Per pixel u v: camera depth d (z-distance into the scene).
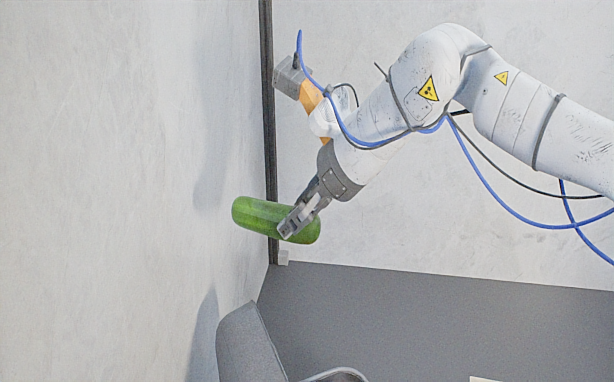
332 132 0.739
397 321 1.482
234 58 1.187
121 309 0.725
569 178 0.579
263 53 1.416
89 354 0.649
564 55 1.386
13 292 0.507
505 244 1.600
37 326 0.546
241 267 1.337
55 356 0.579
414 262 1.648
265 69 1.439
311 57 1.440
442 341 1.430
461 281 1.633
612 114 1.432
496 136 0.614
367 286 1.595
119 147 0.696
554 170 0.588
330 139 0.760
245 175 1.329
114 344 0.710
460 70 0.626
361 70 1.442
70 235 0.596
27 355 0.532
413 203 1.575
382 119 0.684
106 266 0.679
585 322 1.513
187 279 0.967
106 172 0.667
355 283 1.603
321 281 1.604
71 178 0.592
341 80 1.456
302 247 1.661
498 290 1.607
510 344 1.433
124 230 0.722
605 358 1.407
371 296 1.560
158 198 0.825
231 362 0.896
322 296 1.551
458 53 0.625
